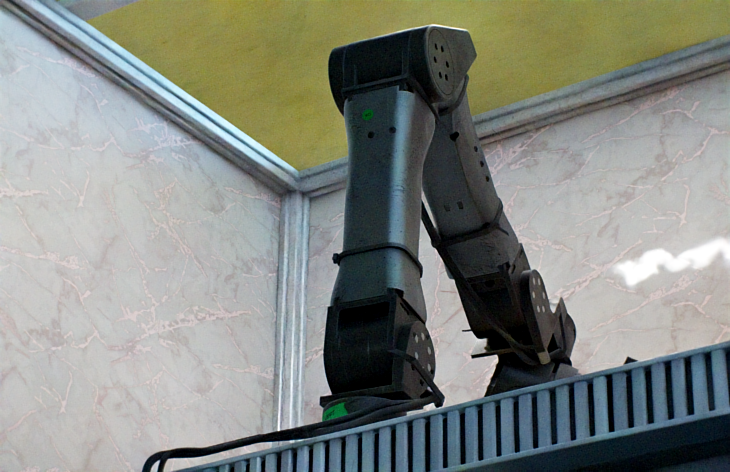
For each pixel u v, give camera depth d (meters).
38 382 2.312
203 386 2.573
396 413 1.454
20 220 2.354
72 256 2.417
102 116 2.533
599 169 2.576
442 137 1.702
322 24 4.198
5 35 2.414
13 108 2.393
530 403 1.218
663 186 2.511
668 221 2.487
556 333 1.833
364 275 1.521
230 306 2.665
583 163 2.594
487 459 1.218
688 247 2.456
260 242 2.762
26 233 2.357
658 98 2.567
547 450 1.196
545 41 3.839
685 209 2.480
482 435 1.231
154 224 2.569
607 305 2.490
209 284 2.638
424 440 1.253
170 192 2.615
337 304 1.516
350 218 1.559
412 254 1.539
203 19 4.413
